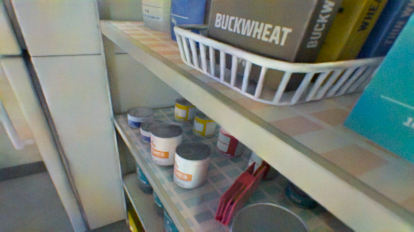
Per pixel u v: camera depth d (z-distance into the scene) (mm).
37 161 1495
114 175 1028
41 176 1529
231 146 628
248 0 264
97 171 970
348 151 176
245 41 284
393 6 270
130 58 741
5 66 610
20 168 1470
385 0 244
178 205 501
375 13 250
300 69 200
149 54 373
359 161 166
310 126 206
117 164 996
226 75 301
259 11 256
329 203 160
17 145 787
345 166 160
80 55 675
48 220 1260
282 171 190
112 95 778
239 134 227
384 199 137
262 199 535
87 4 606
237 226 351
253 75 288
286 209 384
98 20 604
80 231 1165
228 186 562
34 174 1539
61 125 776
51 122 767
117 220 1246
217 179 580
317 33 229
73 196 1000
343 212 153
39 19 581
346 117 228
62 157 868
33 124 733
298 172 177
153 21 544
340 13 255
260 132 201
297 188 525
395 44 166
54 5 577
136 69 772
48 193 1415
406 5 267
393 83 171
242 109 226
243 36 284
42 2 564
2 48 584
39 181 1490
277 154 190
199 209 497
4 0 541
